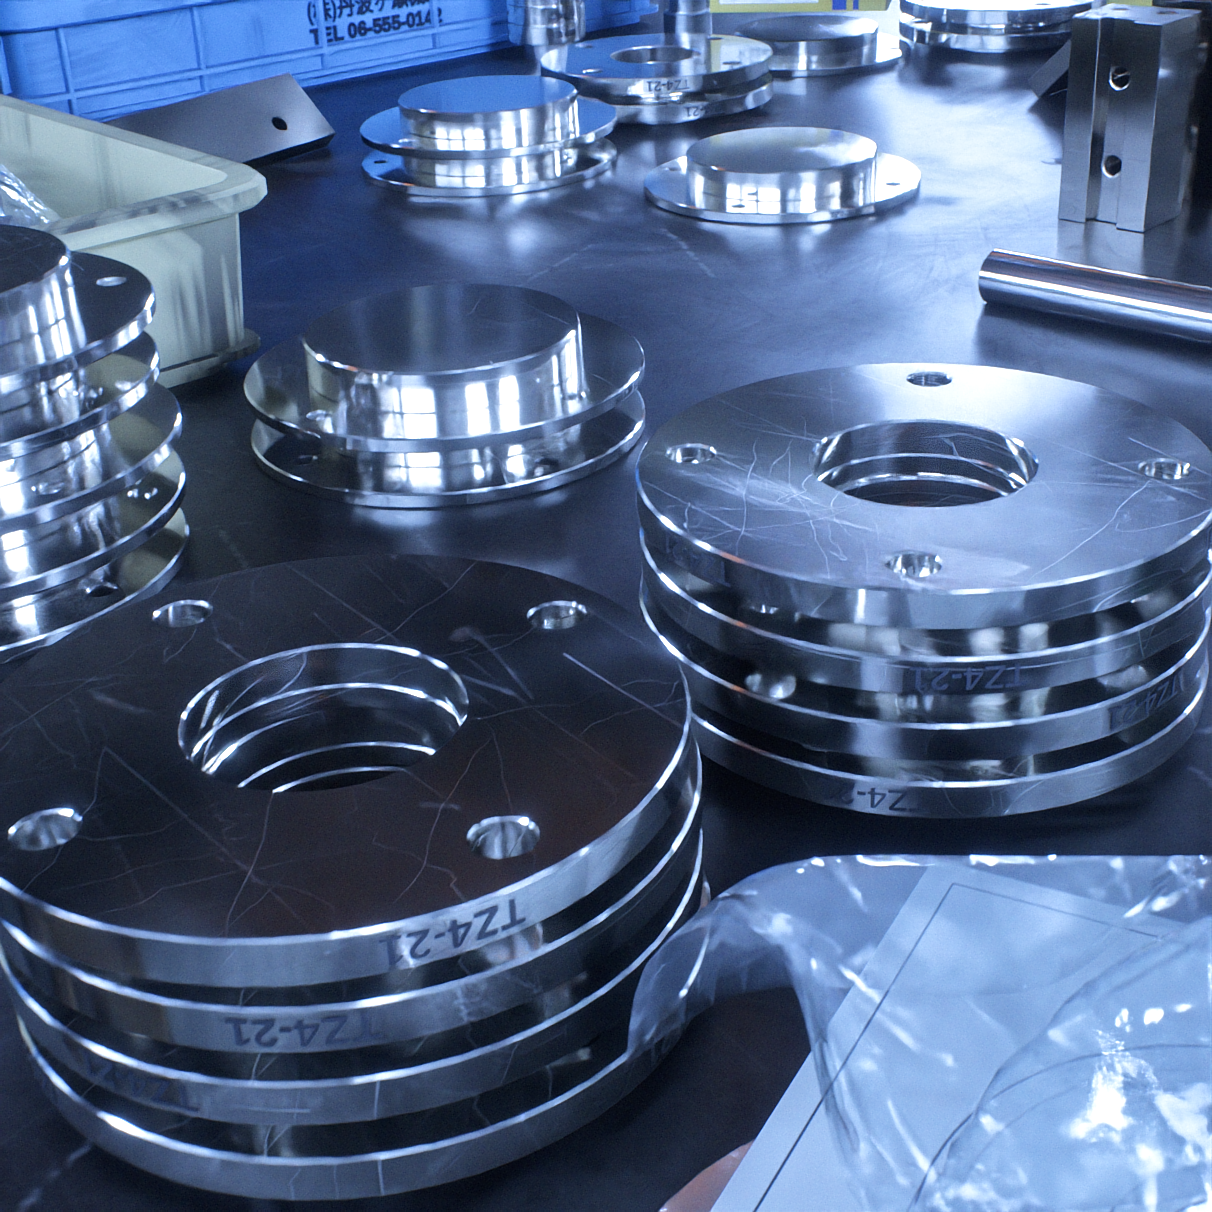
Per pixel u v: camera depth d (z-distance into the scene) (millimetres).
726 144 1090
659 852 385
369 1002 346
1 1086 411
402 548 657
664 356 828
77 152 916
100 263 657
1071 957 391
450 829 363
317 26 1410
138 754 394
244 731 434
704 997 427
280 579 469
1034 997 380
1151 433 529
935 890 415
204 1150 364
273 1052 350
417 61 1486
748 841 483
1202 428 723
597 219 1040
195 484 719
